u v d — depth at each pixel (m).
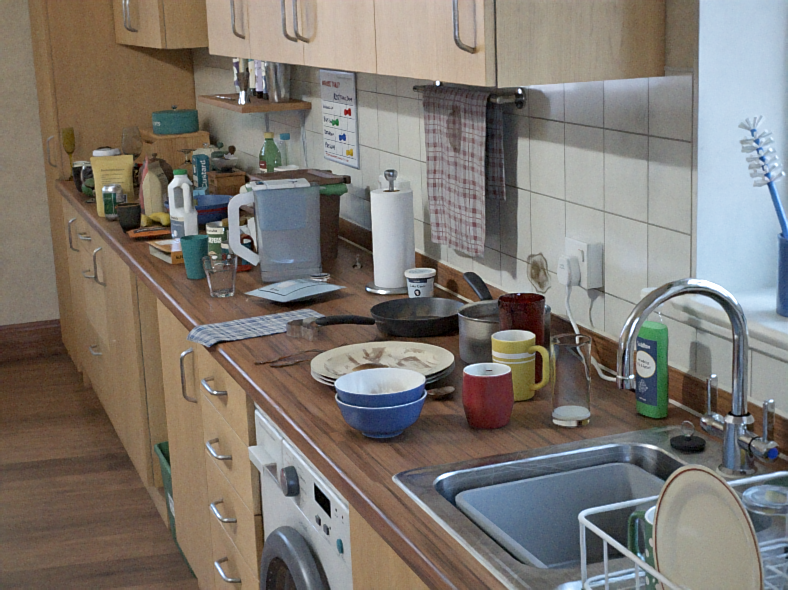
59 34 5.324
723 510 1.296
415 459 1.976
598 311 2.423
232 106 4.021
